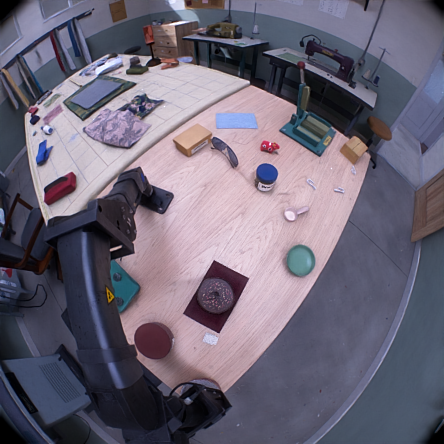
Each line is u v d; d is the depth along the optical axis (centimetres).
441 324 55.8
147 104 75.7
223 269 50.3
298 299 47.5
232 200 58.8
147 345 37.5
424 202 142.0
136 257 50.9
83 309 13.6
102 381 10.7
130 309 44.9
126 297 45.8
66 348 97.3
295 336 115.1
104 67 96.9
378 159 188.6
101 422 68.7
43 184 58.6
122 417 9.1
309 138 66.8
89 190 57.2
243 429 81.3
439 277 84.4
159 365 39.0
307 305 124.3
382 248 141.8
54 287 118.3
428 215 127.5
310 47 121.2
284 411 88.2
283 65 140.9
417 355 60.1
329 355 107.1
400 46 67.7
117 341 14.3
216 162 64.5
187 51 223.3
